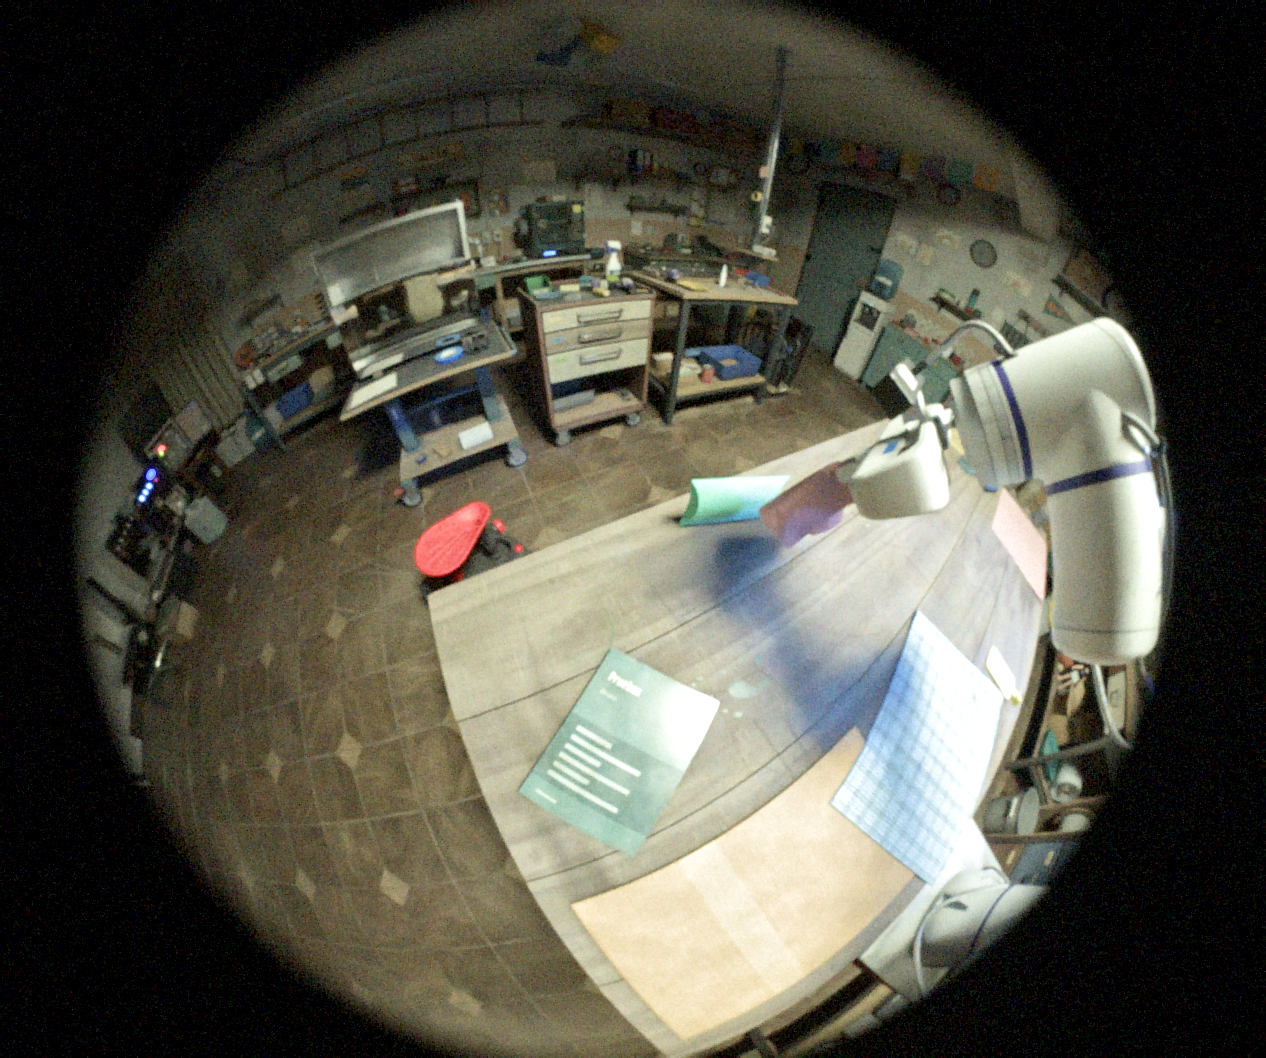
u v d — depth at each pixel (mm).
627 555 459
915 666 342
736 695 345
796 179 1971
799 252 2634
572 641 383
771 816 249
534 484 1559
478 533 902
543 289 1170
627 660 363
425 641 1068
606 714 324
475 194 1544
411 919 396
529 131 1226
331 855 459
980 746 236
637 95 1113
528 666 361
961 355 1613
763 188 1131
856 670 353
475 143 1152
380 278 854
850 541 485
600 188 1907
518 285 2434
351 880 422
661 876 213
